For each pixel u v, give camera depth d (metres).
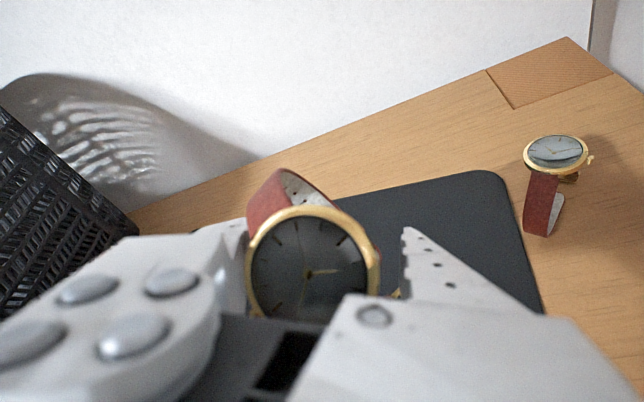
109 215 0.441
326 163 0.405
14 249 0.346
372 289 0.073
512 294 0.219
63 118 0.457
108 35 0.375
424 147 0.346
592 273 0.209
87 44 0.382
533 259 0.230
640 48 0.477
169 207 0.515
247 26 0.370
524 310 0.051
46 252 0.378
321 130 0.480
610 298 0.197
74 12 0.357
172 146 0.498
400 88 0.431
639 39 0.467
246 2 0.352
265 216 0.088
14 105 0.441
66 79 0.414
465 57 0.402
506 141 0.303
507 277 0.227
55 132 0.475
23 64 0.399
